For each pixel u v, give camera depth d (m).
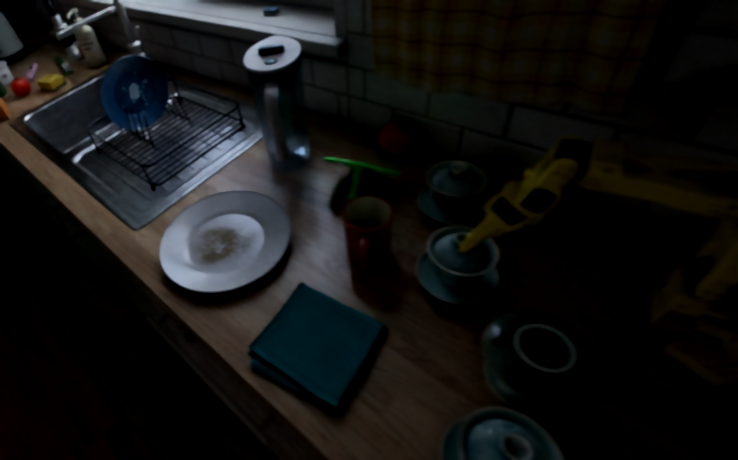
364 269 0.652
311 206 0.833
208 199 0.882
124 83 1.083
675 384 0.477
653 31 0.466
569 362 0.442
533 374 0.444
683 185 0.381
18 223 2.439
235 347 0.645
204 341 0.671
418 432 0.512
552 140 0.685
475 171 0.710
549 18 0.532
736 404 0.449
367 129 0.979
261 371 0.603
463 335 0.586
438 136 0.844
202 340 0.681
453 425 0.490
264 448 1.364
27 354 1.826
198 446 1.410
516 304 0.603
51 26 2.170
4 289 2.150
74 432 1.531
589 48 0.523
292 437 0.736
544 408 0.475
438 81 0.680
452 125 0.807
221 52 1.211
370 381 0.567
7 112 1.436
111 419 1.538
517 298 0.609
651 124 0.574
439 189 0.699
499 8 0.552
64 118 1.518
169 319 1.018
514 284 0.625
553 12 0.524
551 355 0.451
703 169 0.394
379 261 0.694
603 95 0.537
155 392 1.580
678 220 0.621
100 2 1.519
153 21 1.394
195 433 1.443
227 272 0.748
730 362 0.465
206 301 0.719
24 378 1.740
